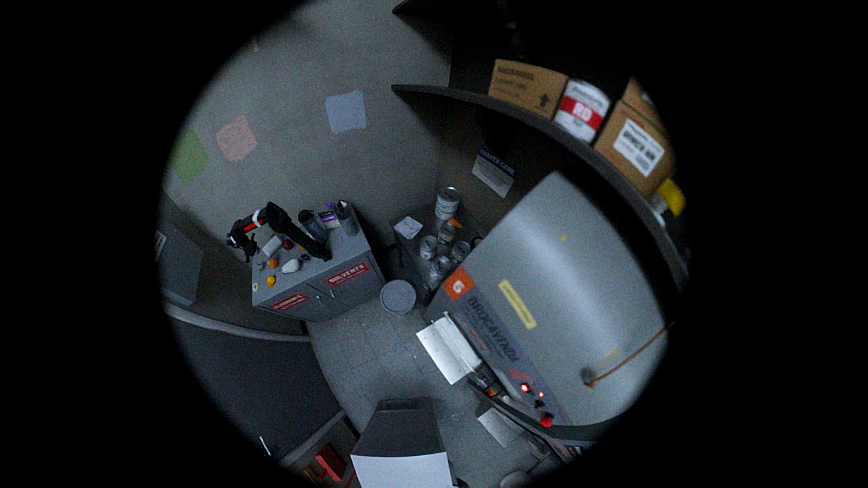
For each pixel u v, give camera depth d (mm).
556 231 241
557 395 177
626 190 114
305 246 630
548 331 227
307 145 591
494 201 897
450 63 552
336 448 366
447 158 1090
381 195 1178
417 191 1366
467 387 1056
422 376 1124
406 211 1501
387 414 698
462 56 471
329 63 329
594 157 149
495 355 348
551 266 239
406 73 537
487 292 342
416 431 487
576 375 156
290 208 782
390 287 1276
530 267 266
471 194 1055
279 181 620
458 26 314
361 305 1482
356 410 843
